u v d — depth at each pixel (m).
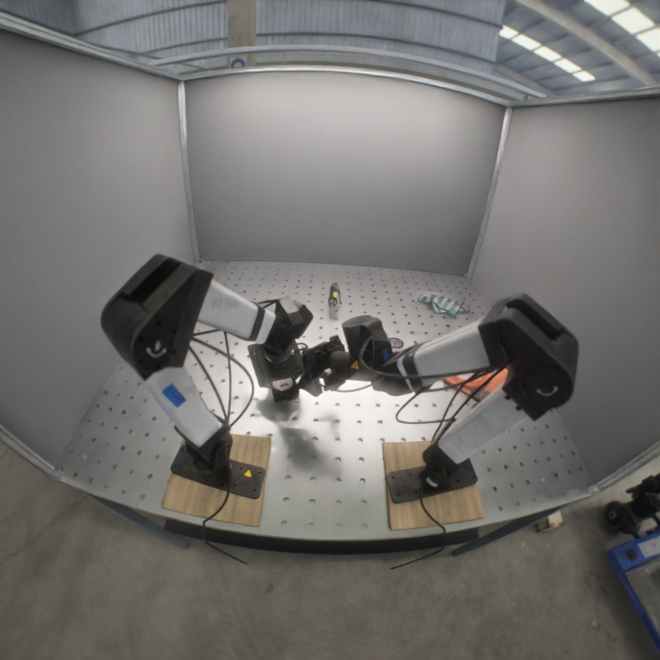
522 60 9.887
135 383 0.671
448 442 0.406
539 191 0.738
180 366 0.290
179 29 5.399
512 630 0.690
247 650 0.663
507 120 0.820
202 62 6.179
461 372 0.279
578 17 5.319
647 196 0.364
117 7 4.679
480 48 5.564
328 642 0.714
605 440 0.466
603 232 0.500
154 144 0.742
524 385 0.263
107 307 0.254
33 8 3.583
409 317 0.998
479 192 1.050
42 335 0.428
